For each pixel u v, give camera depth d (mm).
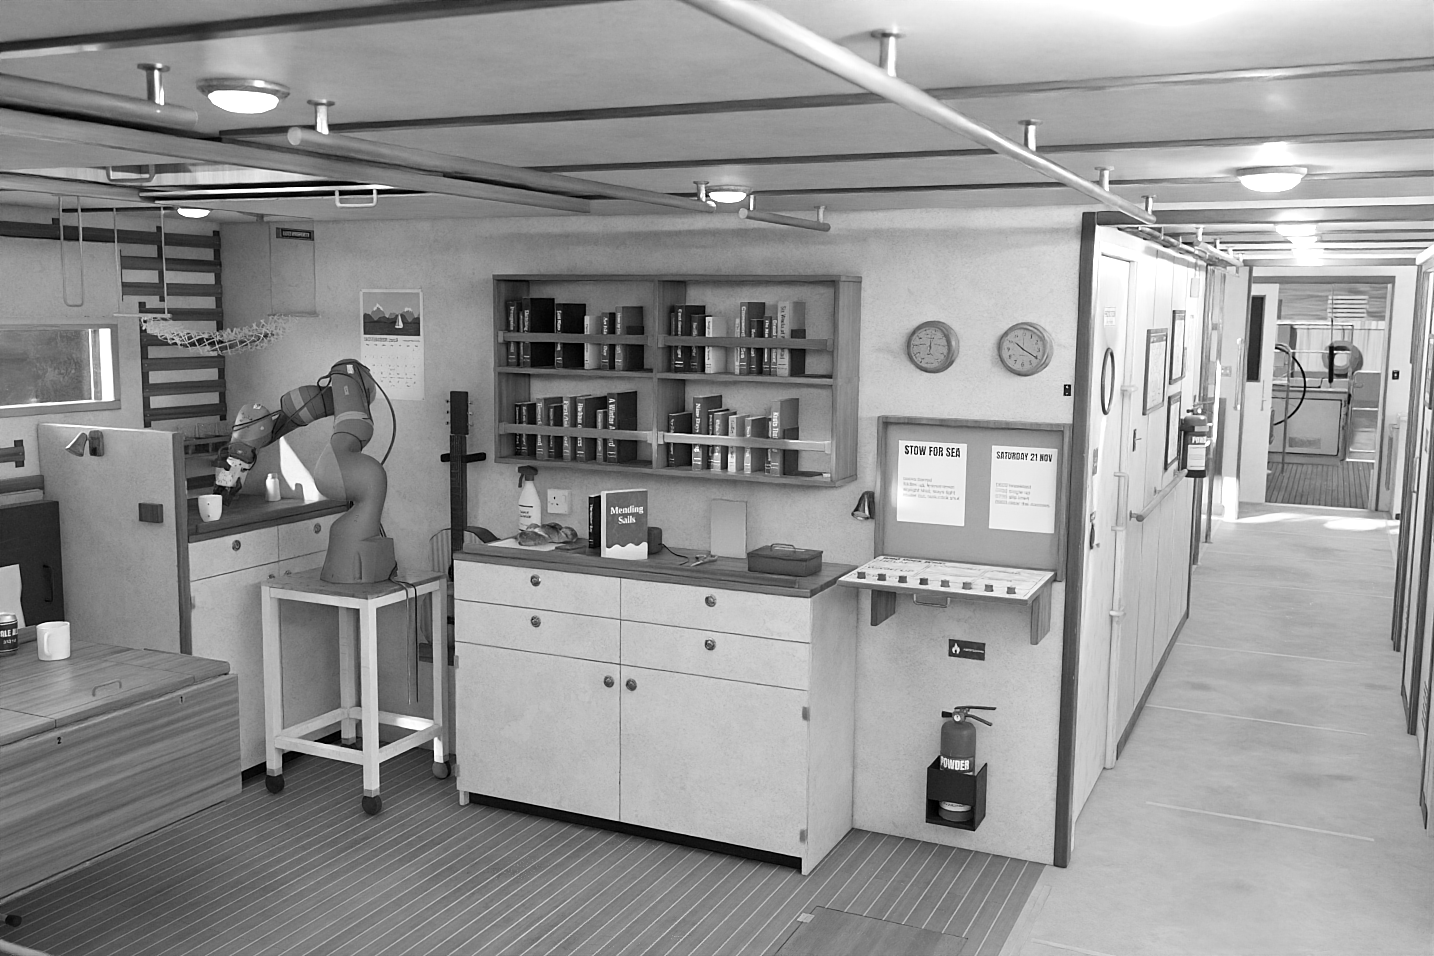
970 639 4195
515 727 4442
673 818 4219
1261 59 1645
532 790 4440
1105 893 3965
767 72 1767
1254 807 4671
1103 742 4973
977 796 4112
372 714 4453
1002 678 4165
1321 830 4471
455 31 1528
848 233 4221
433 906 3825
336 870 4061
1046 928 3736
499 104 2079
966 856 4217
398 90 1957
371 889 3932
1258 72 1700
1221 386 11091
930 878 4051
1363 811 4651
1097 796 4753
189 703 3491
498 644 4435
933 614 4238
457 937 3640
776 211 4310
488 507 4926
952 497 4157
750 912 3809
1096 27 1467
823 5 1373
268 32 1491
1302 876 4107
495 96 2000
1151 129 2281
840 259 4242
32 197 4154
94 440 4502
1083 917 3807
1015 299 4020
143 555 4488
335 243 5094
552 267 4697
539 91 1948
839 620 4189
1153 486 5706
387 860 4136
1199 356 7265
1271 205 3695
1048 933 3706
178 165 3488
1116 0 1207
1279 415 15378
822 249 4264
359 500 4598
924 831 4331
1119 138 2403
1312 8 1369
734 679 4072
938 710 4266
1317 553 9629
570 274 4431
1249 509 11741
